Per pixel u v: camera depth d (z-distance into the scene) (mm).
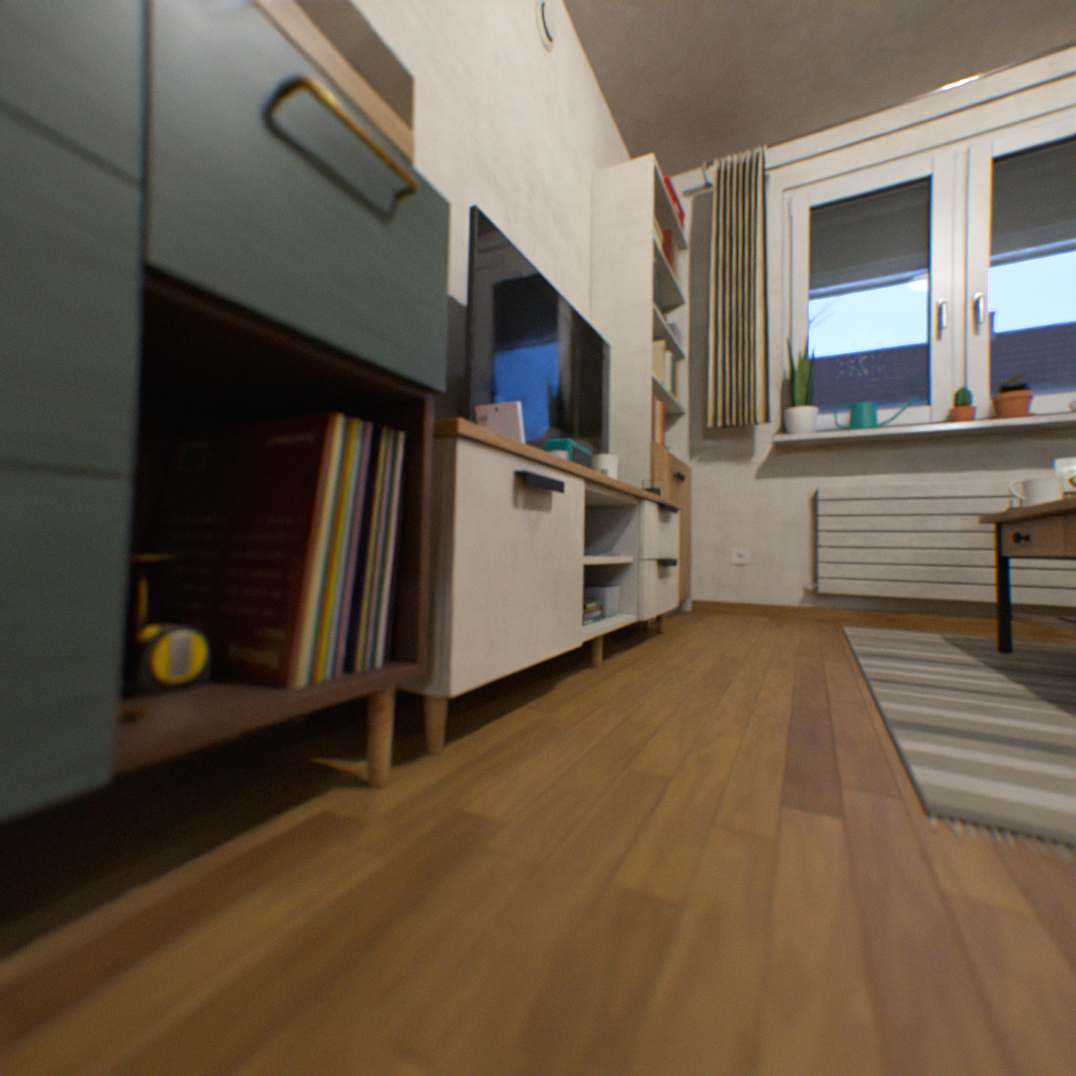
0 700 338
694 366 2951
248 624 626
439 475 794
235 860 538
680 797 692
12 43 348
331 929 444
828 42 2277
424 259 703
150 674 546
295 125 528
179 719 477
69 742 368
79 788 373
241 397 745
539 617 1020
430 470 746
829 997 392
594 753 836
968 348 2405
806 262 2721
